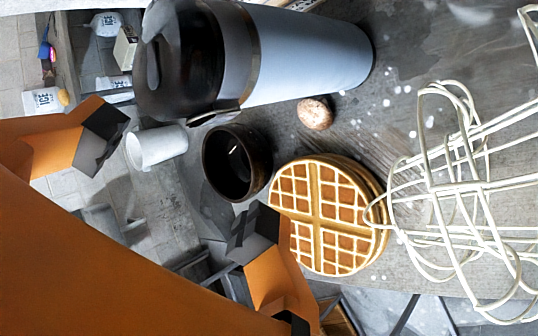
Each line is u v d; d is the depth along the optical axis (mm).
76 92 1506
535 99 160
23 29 1668
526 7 106
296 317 67
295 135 436
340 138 384
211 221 2330
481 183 134
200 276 2519
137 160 2167
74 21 1948
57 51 1618
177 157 2424
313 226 406
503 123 155
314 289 1754
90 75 2034
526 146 233
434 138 302
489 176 244
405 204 346
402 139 329
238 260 102
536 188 233
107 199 2055
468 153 149
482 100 255
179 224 2445
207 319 53
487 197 244
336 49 245
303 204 408
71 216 50
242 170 509
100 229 1660
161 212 2348
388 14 297
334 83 272
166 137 2105
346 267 383
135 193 2217
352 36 272
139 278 51
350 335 1559
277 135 459
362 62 288
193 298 55
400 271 371
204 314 54
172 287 54
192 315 52
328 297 1655
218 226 2280
